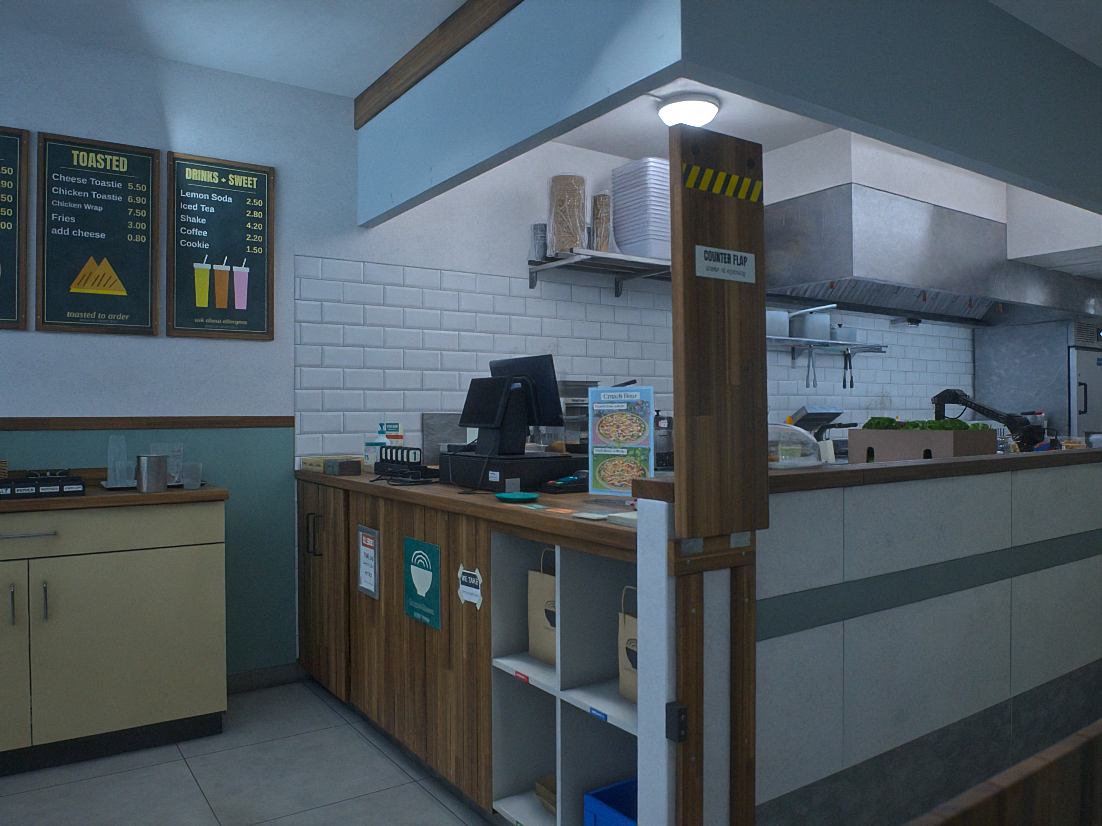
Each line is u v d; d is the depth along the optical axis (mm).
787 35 2225
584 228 4120
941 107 2667
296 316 3621
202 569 2937
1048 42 3121
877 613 2015
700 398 1594
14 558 2606
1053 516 2559
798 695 1843
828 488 1906
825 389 5720
